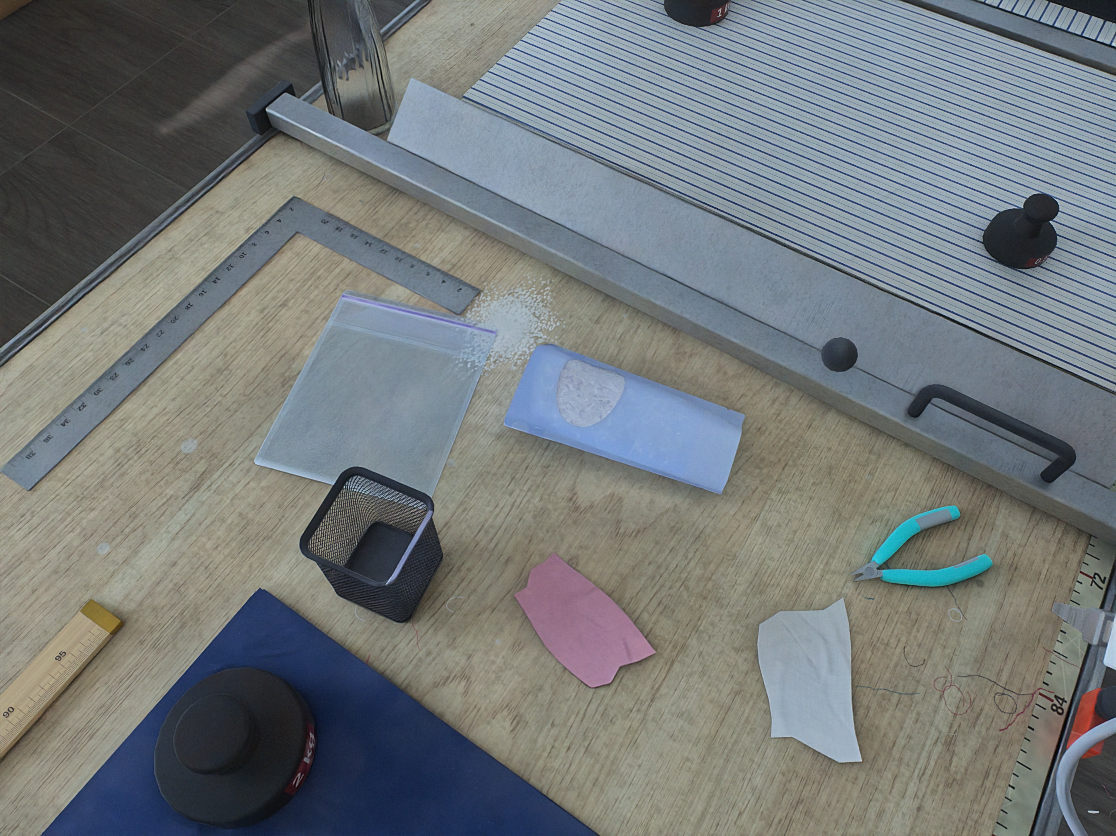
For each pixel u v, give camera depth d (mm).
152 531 736
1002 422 705
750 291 818
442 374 822
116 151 2211
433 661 682
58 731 653
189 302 861
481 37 1083
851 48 1071
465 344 841
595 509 752
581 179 866
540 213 884
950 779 642
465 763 637
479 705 665
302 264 890
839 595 714
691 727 659
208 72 2372
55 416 794
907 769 645
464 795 626
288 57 2409
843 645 690
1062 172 963
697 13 1074
